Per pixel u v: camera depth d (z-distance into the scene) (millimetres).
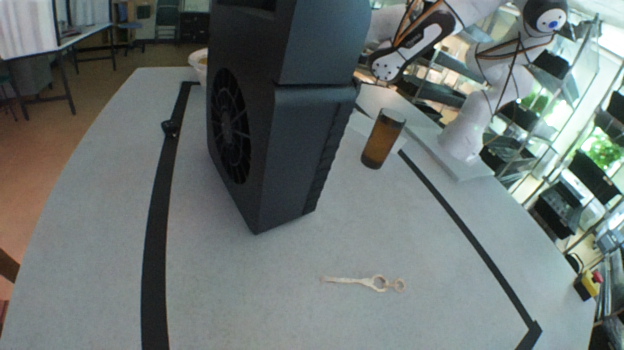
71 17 1655
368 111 853
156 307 213
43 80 1504
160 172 373
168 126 463
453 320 289
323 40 177
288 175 274
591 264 1778
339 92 236
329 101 233
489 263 400
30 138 1124
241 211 352
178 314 217
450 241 427
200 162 422
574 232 881
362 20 184
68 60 2438
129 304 201
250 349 213
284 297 275
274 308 260
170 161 401
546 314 308
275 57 176
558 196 1521
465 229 468
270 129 210
